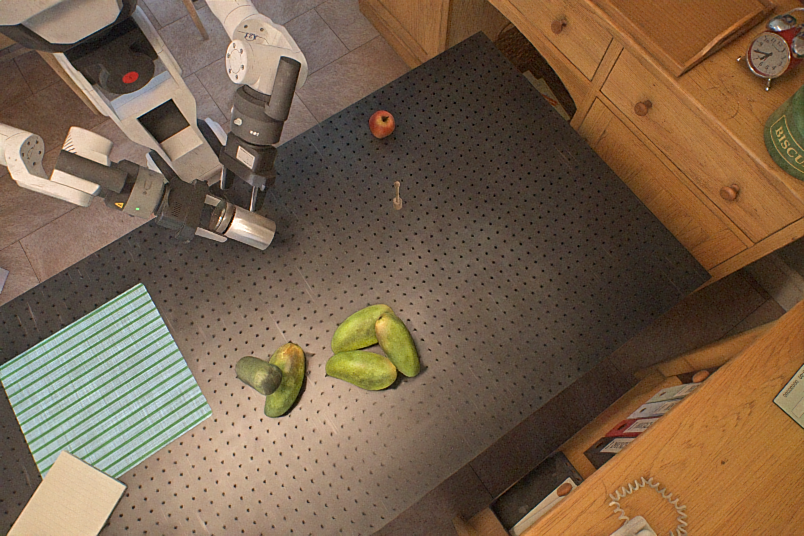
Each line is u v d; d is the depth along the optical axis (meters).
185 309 1.074
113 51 0.878
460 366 1.029
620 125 1.286
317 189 1.162
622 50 1.151
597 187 1.157
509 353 1.037
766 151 0.989
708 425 0.921
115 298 1.082
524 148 1.192
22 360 1.041
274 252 1.113
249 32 0.861
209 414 1.002
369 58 2.155
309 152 1.194
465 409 1.002
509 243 1.115
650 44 1.054
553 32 1.252
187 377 1.026
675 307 1.791
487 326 1.055
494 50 1.285
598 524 0.870
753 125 1.008
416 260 1.104
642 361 1.731
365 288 1.085
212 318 1.067
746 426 0.920
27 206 1.944
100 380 1.026
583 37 1.221
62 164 0.780
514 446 1.647
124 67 0.928
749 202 1.088
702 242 1.284
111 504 0.943
